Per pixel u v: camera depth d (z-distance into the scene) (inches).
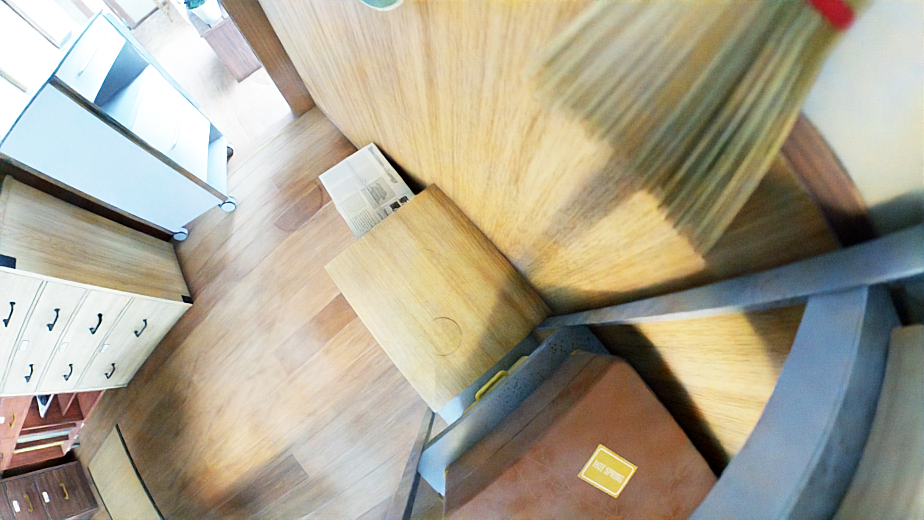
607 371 11.64
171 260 38.12
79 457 29.33
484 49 8.40
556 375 15.63
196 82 52.51
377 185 28.85
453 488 12.14
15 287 10.68
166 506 29.08
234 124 46.88
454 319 21.58
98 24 12.11
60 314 17.05
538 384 16.58
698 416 12.15
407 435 33.63
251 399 34.57
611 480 10.37
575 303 17.73
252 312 37.61
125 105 19.98
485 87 10.06
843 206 2.56
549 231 14.41
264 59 31.97
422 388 20.42
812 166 2.85
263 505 30.61
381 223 23.51
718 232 4.19
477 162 15.48
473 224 23.34
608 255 11.41
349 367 35.76
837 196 2.61
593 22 3.94
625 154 5.09
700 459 10.25
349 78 21.55
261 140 45.21
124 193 24.91
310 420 34.04
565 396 12.52
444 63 10.73
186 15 67.71
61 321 17.49
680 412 13.84
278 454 32.74
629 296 11.94
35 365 15.30
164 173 27.02
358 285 22.31
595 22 3.70
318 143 44.30
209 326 37.12
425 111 15.72
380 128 25.54
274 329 37.00
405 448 33.21
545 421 11.89
